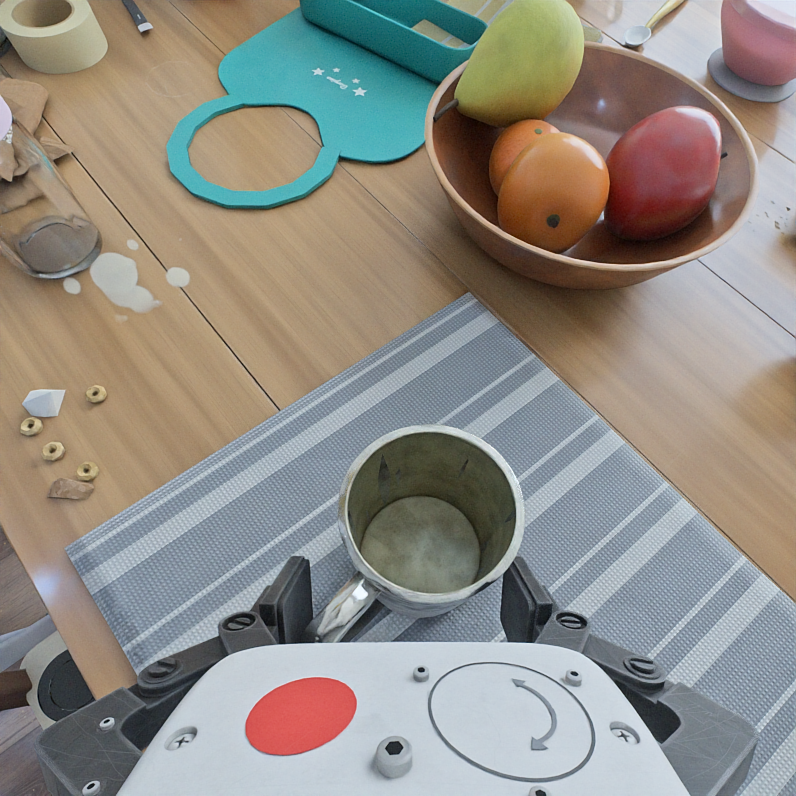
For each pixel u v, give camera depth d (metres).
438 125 0.289
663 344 0.305
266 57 0.386
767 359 0.306
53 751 0.090
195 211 0.325
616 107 0.334
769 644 0.236
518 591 0.148
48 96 0.359
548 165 0.248
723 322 0.315
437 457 0.202
